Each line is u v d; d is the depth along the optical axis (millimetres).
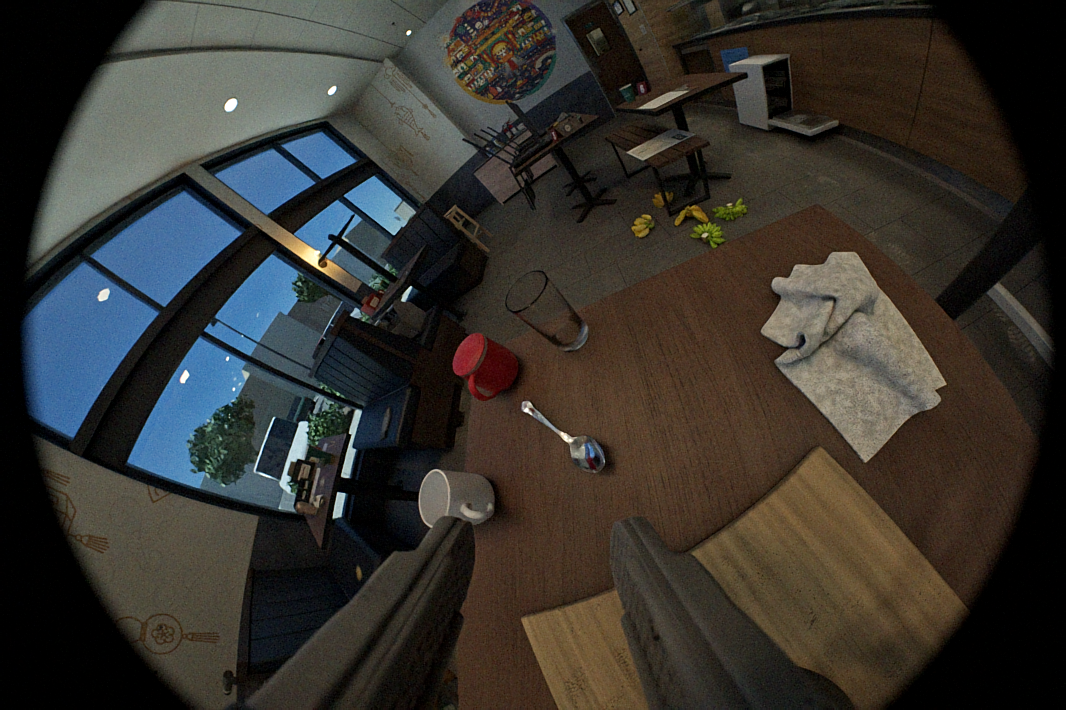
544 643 149
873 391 104
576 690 98
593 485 254
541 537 249
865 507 71
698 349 261
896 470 68
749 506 147
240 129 1051
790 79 741
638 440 253
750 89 985
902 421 76
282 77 1026
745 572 108
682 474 203
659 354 291
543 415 354
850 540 67
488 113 3457
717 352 243
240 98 793
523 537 261
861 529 65
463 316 2481
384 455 1928
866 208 533
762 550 111
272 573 659
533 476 307
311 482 1087
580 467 263
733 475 171
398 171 3537
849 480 91
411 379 1454
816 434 136
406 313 1674
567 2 1848
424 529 1272
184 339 773
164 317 635
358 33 1313
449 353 1835
